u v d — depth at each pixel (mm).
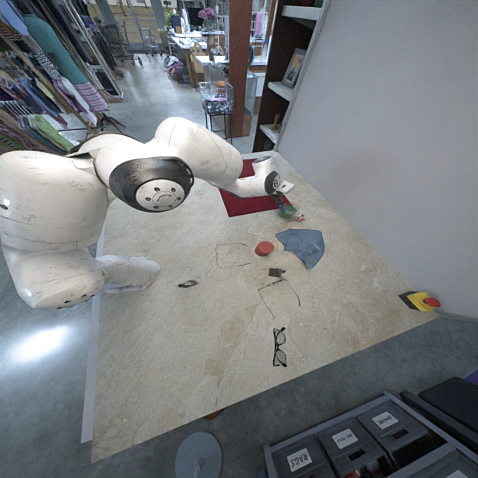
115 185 174
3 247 250
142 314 530
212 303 557
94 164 197
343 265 655
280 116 1396
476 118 359
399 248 611
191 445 865
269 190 482
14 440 863
